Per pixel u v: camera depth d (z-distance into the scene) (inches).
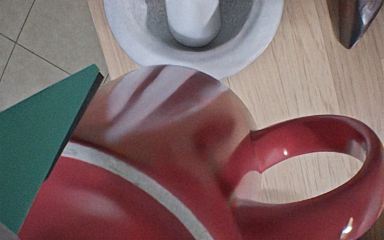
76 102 2.75
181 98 4.91
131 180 3.10
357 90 12.98
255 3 9.85
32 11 50.52
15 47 51.92
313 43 12.88
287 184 14.02
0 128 2.00
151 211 3.20
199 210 3.12
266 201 14.26
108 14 10.34
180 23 10.71
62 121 2.50
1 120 2.04
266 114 13.60
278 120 13.59
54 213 3.45
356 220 3.40
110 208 3.30
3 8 51.00
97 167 3.15
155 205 3.15
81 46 50.59
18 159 2.00
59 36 50.72
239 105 6.25
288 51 13.05
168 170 3.25
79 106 2.76
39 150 2.18
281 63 13.17
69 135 2.64
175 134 3.90
